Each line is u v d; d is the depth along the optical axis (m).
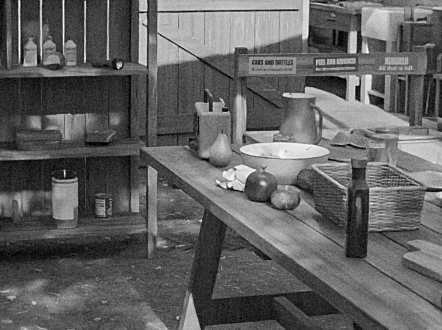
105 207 5.246
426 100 9.909
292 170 3.063
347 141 3.724
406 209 2.605
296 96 3.504
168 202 6.265
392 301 2.102
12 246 5.299
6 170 5.235
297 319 3.466
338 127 8.927
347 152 3.619
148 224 5.098
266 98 7.444
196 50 7.160
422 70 5.704
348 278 2.248
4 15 4.951
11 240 4.932
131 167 5.379
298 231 2.616
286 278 4.855
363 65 5.603
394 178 2.816
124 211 5.428
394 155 3.328
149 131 5.017
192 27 7.144
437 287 2.190
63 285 4.711
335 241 2.533
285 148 3.289
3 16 4.988
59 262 5.052
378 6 10.345
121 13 5.252
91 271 4.923
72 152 4.962
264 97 7.436
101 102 5.305
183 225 5.759
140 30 6.994
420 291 2.164
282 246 2.484
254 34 7.346
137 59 5.287
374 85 10.284
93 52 5.249
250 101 7.421
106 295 4.590
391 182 2.828
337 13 10.582
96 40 5.242
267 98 7.447
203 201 2.999
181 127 7.208
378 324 1.988
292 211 2.813
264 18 7.355
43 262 5.045
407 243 2.460
